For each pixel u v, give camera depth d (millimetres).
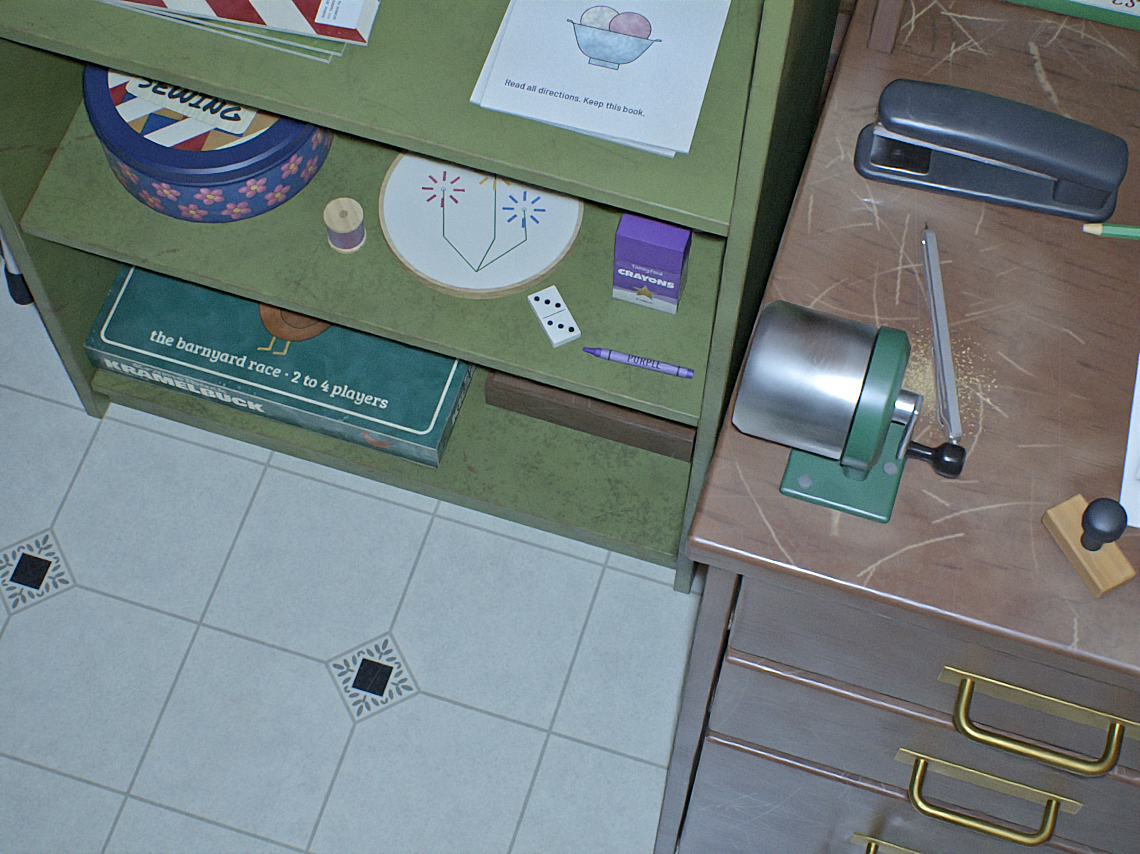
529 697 1803
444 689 1805
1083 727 1125
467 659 1818
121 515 1876
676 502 1812
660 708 1800
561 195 1612
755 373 972
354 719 1792
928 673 1126
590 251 1601
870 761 1286
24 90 1549
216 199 1573
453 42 1345
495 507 1817
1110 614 1033
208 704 1797
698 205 1291
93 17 1351
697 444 1567
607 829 1751
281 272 1589
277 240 1602
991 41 1191
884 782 1314
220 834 1745
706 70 1331
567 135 1314
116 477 1893
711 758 1383
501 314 1575
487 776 1771
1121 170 1103
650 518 1805
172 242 1600
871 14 1199
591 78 1327
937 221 1136
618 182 1298
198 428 1915
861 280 1118
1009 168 1121
